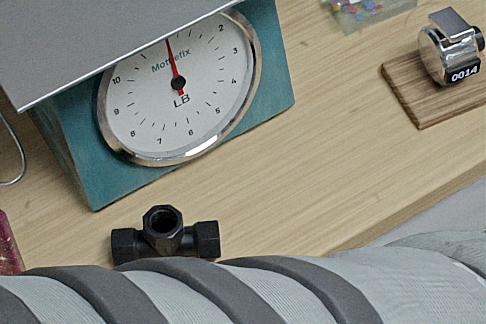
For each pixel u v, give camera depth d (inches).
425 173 39.80
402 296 14.21
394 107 41.30
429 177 39.71
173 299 11.95
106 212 39.42
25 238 38.99
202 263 13.02
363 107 41.34
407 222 41.54
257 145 40.64
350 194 39.47
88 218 39.32
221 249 38.53
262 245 38.55
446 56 39.27
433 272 14.87
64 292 11.51
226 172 40.10
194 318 11.81
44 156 40.71
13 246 33.41
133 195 39.74
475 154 40.14
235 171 40.11
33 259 38.55
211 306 12.23
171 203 39.53
